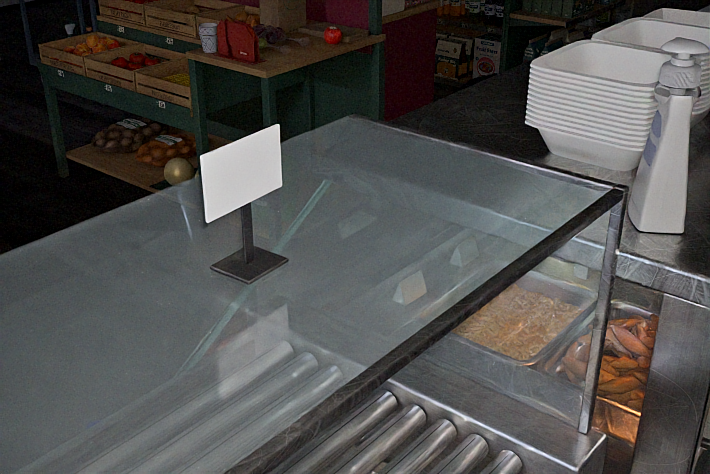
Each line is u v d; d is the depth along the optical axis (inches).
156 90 148.20
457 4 221.21
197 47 159.19
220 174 20.83
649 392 32.61
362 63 154.01
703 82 39.36
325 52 138.32
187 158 175.96
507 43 208.73
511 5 204.91
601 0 212.89
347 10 153.62
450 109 45.03
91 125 207.59
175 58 162.86
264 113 132.60
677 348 31.18
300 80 161.30
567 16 200.26
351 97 158.58
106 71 155.66
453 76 222.41
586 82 36.06
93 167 173.14
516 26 209.73
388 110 163.16
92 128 205.72
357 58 154.33
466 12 224.87
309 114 164.96
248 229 22.27
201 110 143.11
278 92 170.42
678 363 31.37
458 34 227.48
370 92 155.23
